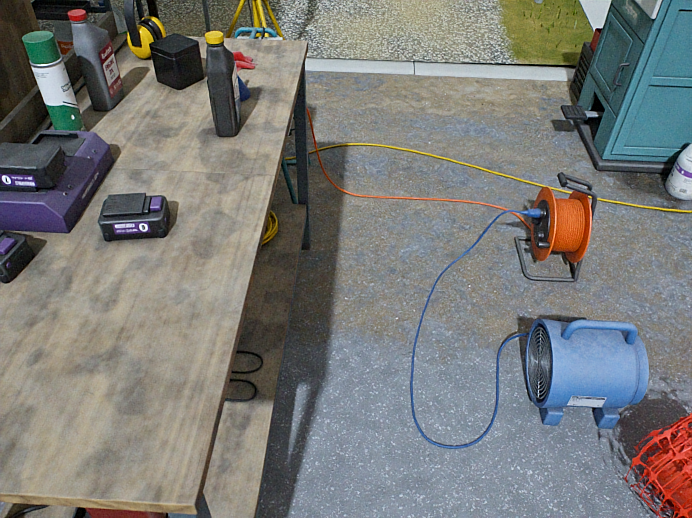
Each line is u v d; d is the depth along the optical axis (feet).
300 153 6.724
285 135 4.626
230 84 4.283
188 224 3.770
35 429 2.671
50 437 2.643
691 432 4.906
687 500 4.646
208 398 2.807
